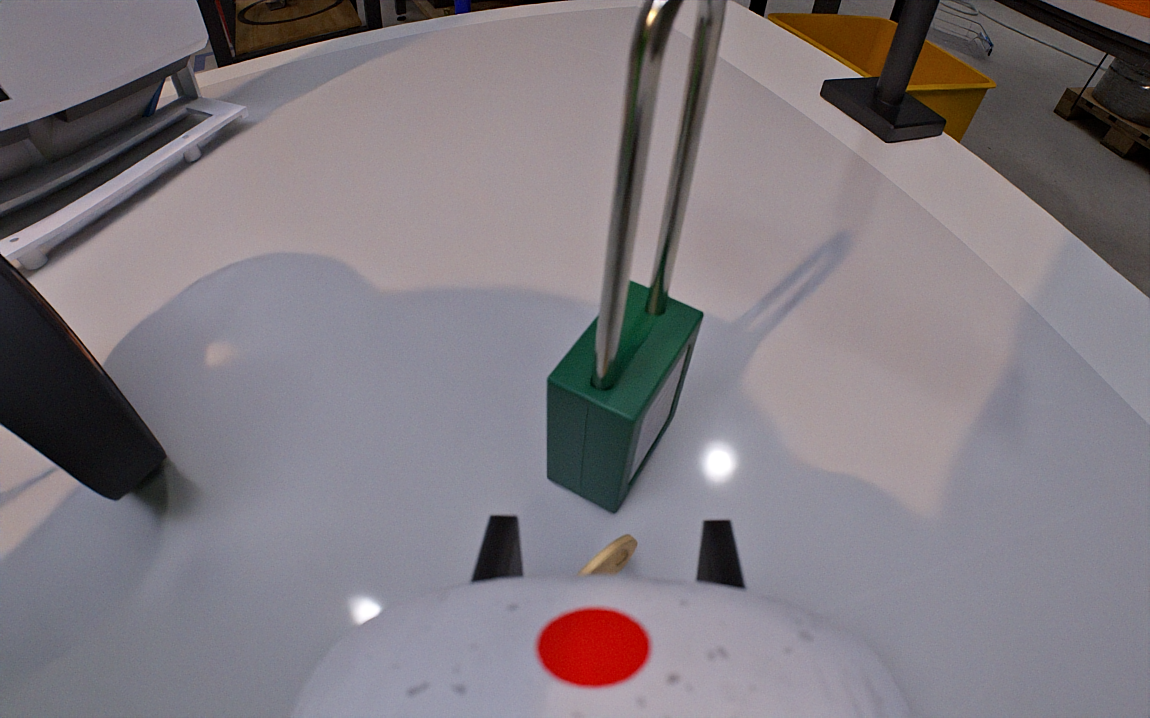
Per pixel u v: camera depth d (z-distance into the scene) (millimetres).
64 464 99
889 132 306
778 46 393
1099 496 172
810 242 241
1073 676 133
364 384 176
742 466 171
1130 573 154
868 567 153
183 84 264
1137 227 1952
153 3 205
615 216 94
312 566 139
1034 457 181
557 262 218
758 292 218
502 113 286
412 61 324
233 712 113
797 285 222
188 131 244
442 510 154
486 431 170
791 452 175
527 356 189
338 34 1707
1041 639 140
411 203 234
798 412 185
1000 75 2889
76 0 183
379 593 137
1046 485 174
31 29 175
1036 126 2453
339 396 173
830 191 268
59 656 114
